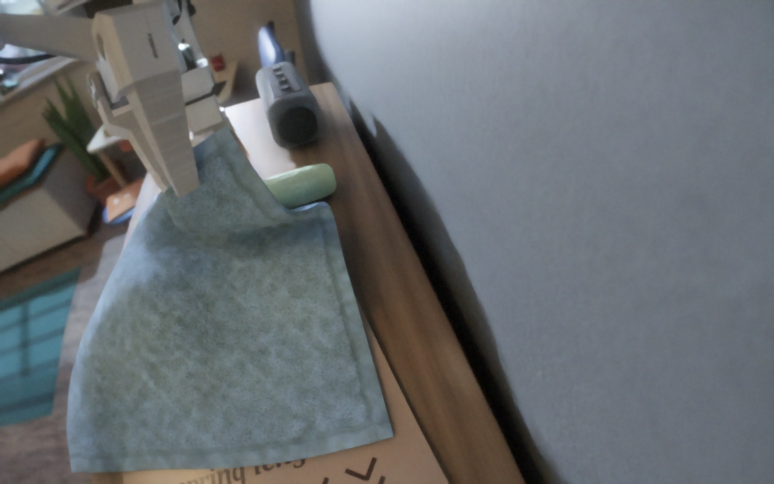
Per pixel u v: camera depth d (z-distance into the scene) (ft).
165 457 0.516
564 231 0.381
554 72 0.306
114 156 4.960
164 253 0.709
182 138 0.452
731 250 0.178
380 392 0.626
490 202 0.547
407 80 0.741
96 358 0.571
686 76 0.173
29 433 2.362
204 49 4.368
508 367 0.655
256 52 4.789
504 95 0.409
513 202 0.477
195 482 0.502
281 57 1.857
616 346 0.332
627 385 0.322
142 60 0.339
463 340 0.914
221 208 0.570
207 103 1.090
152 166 0.487
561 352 0.450
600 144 0.283
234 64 4.577
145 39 0.332
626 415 0.329
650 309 0.273
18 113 3.346
